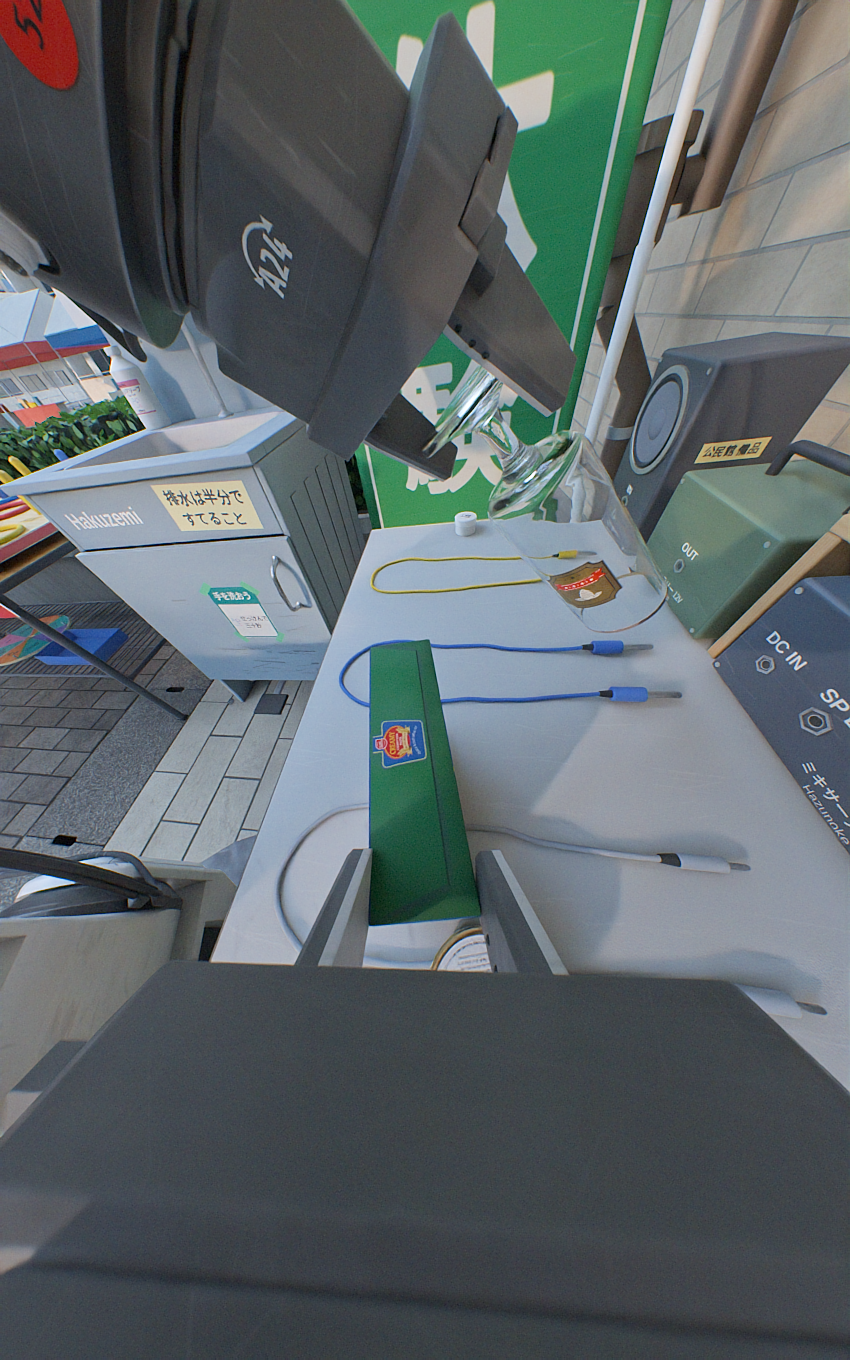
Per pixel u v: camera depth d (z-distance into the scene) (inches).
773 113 17.05
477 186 2.72
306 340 4.07
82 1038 7.95
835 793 7.32
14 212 2.77
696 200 19.31
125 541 26.29
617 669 11.56
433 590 16.21
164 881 12.20
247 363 4.67
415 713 5.66
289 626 31.61
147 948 9.93
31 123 2.36
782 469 11.12
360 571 18.74
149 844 35.94
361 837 8.94
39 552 28.79
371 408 4.85
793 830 7.70
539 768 9.55
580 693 10.85
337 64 2.66
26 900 9.50
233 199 2.85
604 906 7.25
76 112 2.35
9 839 38.70
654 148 17.52
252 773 40.20
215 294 3.58
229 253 3.22
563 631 13.21
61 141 2.43
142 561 26.87
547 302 18.02
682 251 23.85
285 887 8.37
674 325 24.72
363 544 43.25
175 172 2.93
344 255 3.08
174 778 41.27
